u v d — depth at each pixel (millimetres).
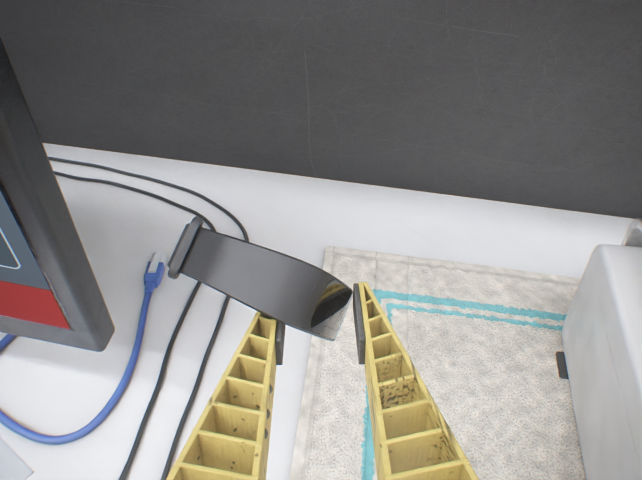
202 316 444
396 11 456
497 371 423
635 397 292
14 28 504
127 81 531
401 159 561
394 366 157
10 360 401
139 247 493
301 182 580
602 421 337
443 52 476
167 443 366
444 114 519
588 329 377
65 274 268
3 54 195
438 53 477
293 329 441
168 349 414
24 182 222
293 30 477
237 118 548
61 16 491
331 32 475
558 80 483
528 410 400
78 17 490
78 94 548
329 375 408
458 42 469
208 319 442
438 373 417
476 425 388
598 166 541
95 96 548
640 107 492
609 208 576
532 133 523
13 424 361
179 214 529
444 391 406
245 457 130
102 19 489
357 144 554
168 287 463
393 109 521
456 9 449
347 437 374
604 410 335
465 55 476
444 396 403
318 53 490
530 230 553
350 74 501
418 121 528
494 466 368
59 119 573
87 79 535
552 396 410
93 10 484
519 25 453
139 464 354
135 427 372
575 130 516
